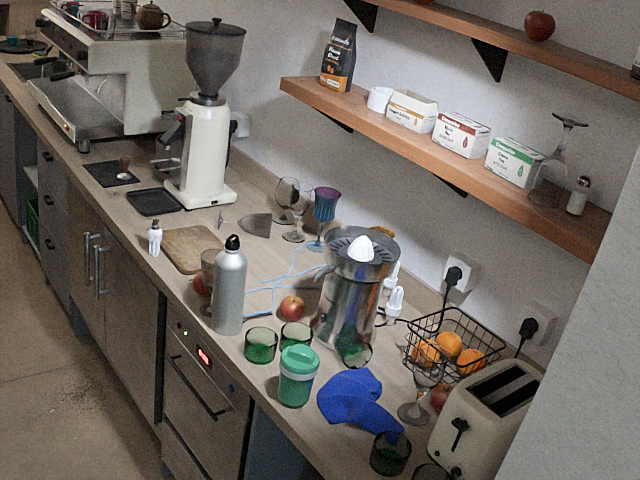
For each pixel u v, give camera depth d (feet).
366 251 5.148
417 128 5.224
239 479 5.709
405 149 5.004
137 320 6.812
